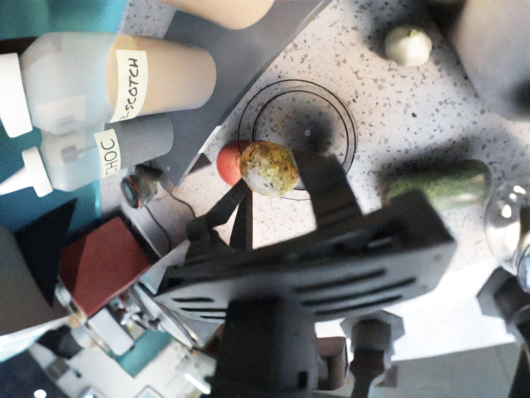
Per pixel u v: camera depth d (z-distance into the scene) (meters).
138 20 0.176
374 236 0.052
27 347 1.557
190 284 0.071
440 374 0.393
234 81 0.156
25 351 1.480
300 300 0.062
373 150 0.179
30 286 0.282
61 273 0.499
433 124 0.119
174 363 3.044
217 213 0.118
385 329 0.351
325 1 0.077
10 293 0.179
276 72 0.198
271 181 0.127
